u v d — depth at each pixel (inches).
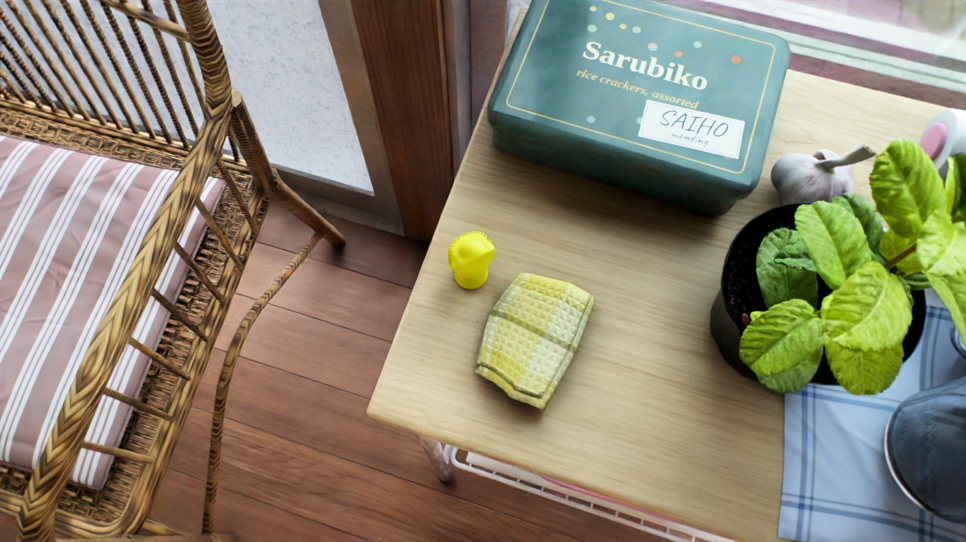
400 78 33.13
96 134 38.56
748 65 20.63
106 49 32.76
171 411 32.65
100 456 30.94
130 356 32.34
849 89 22.84
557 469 18.68
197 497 45.09
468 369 19.74
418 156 39.62
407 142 38.55
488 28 31.49
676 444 18.85
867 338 12.22
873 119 22.41
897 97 22.69
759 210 21.33
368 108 38.36
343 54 34.44
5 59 36.29
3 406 31.45
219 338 48.97
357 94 37.40
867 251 14.28
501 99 20.40
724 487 18.42
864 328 12.36
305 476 45.41
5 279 33.68
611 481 18.54
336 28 32.69
